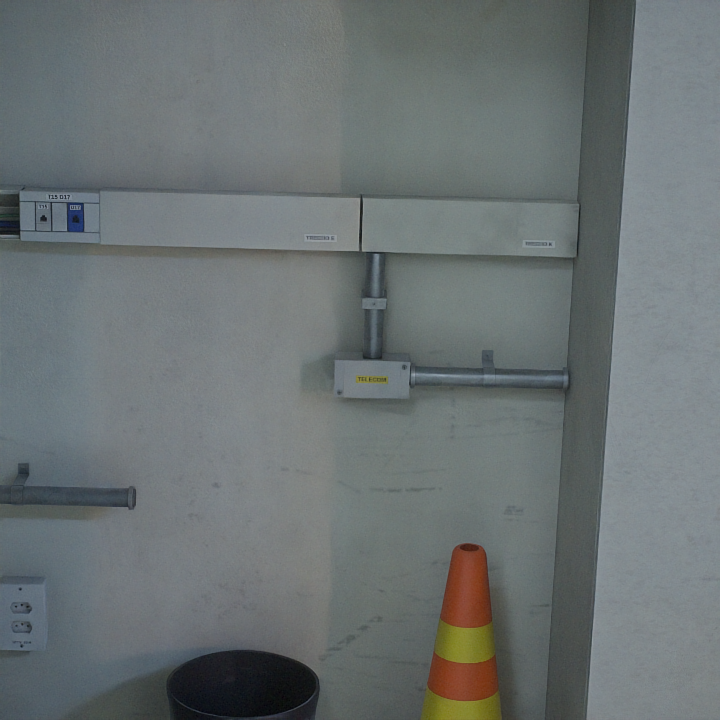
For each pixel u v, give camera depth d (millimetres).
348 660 2983
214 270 2799
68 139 2742
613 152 2405
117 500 2830
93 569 2937
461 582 2720
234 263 2796
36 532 2919
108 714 3009
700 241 2338
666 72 2277
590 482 2542
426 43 2703
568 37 2701
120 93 2723
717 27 2262
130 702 3003
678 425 2407
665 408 2401
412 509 2909
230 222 2729
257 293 2810
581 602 2602
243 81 2718
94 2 2685
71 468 2889
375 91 2723
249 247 2740
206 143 2744
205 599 2952
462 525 2917
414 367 2792
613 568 2464
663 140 2301
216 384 2850
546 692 3000
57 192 2714
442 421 2868
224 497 2903
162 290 2808
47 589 2947
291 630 2968
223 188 2764
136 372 2845
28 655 2979
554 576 2932
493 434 2874
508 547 2928
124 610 2957
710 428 2409
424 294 2811
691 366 2385
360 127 2738
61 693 2999
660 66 2275
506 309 2818
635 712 2524
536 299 2813
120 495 2830
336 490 2900
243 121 2735
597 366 2503
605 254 2454
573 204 2722
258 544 2926
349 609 2958
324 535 2922
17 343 2831
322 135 2741
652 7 2255
